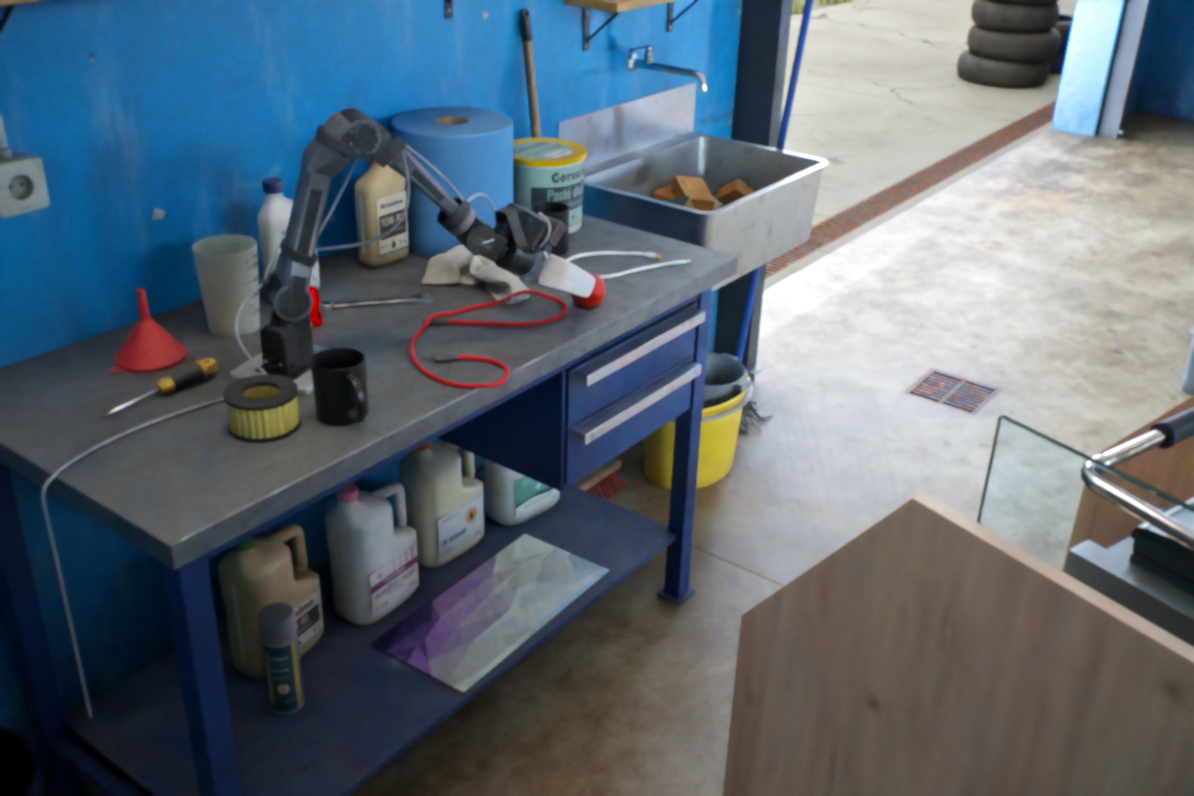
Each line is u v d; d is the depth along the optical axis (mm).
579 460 2315
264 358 1912
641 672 2639
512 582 2611
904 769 1204
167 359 1955
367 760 2126
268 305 2204
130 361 1941
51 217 1938
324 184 1832
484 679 2327
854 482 3398
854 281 4813
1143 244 5320
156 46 1997
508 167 2434
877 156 6515
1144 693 944
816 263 4986
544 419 2261
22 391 1870
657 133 3284
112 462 1684
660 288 2334
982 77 8177
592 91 3000
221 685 1711
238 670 2313
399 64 2448
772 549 3084
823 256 5071
